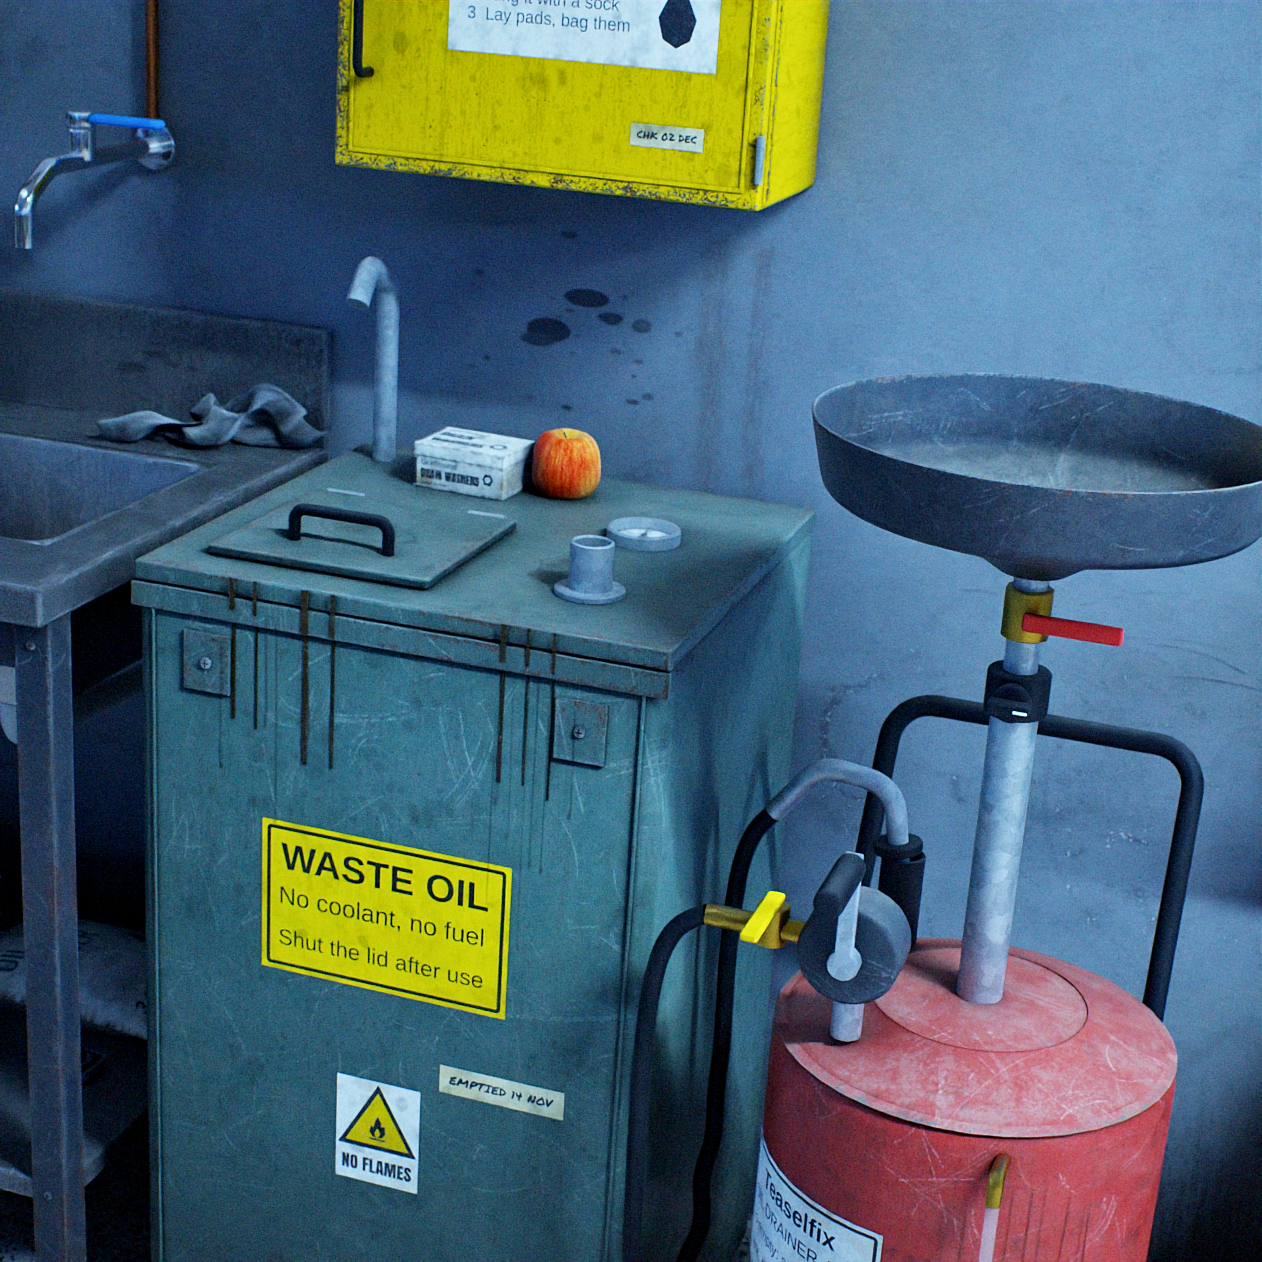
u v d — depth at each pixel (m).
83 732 2.910
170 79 2.600
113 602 2.388
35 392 2.762
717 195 2.208
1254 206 2.258
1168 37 2.237
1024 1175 1.907
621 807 2.061
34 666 2.177
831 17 2.338
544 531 2.323
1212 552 1.760
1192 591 2.392
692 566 2.242
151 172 2.643
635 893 2.083
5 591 2.126
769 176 2.210
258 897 2.221
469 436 2.475
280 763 2.166
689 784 2.135
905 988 2.062
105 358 2.716
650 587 2.170
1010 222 2.341
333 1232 2.314
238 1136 2.317
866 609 2.517
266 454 2.616
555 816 2.086
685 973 2.241
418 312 2.586
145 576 2.154
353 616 2.095
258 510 2.331
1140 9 2.237
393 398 2.523
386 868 2.162
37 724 2.196
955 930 2.596
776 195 2.247
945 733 2.529
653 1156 2.238
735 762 2.297
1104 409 2.056
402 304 2.589
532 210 2.505
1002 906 2.006
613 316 2.509
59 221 2.702
